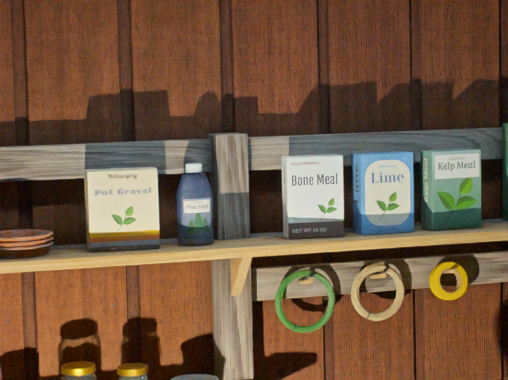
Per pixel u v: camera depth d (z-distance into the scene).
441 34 2.932
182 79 2.765
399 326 2.957
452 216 2.787
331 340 2.923
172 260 2.550
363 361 2.938
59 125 2.697
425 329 2.977
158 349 2.796
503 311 3.043
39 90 2.679
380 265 2.841
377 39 2.887
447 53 2.939
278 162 2.777
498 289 3.023
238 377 2.756
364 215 2.729
